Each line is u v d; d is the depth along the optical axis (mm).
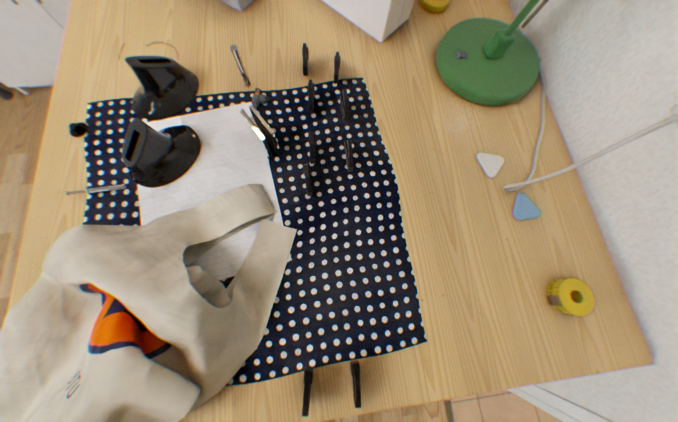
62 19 1035
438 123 389
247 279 308
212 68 395
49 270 260
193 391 238
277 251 319
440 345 305
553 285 323
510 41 370
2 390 261
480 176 368
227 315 268
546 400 488
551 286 326
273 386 285
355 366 269
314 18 433
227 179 347
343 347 298
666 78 285
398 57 419
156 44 402
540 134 387
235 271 315
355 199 349
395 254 330
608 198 354
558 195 366
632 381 349
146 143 300
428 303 317
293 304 309
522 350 308
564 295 312
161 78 344
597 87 353
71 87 374
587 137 373
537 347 310
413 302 316
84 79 379
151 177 329
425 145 377
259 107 380
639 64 307
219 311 257
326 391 286
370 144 372
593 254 345
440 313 315
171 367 282
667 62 283
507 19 454
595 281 335
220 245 323
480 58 396
